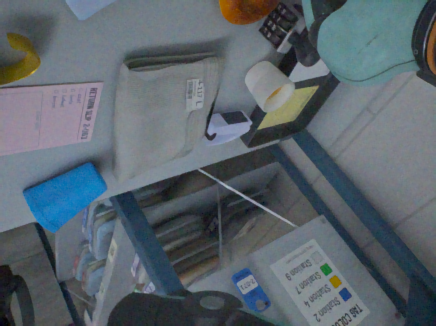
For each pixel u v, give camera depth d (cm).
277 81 54.8
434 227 73.1
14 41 30.9
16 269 261.9
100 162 55.4
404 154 74.2
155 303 12.1
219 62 46.9
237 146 78.9
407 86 70.2
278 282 73.3
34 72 36.7
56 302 363.3
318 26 26.9
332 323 71.7
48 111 41.4
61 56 36.9
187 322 11.5
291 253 78.8
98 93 43.5
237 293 68.9
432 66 21.7
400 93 71.6
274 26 48.1
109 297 110.2
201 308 11.8
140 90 42.9
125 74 41.2
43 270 288.1
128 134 48.5
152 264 67.6
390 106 73.9
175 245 81.5
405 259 74.1
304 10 29.3
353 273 81.2
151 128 50.7
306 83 72.2
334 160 88.4
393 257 76.2
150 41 41.9
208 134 60.2
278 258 76.9
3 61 33.9
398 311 78.9
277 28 47.9
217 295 12.8
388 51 23.3
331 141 85.1
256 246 123.5
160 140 54.1
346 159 85.6
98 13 35.4
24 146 43.6
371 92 74.1
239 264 72.9
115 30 38.0
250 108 68.4
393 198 78.6
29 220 57.2
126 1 36.1
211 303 12.1
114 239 83.3
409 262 73.6
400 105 72.2
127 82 41.5
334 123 83.1
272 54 58.0
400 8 22.0
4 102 37.2
